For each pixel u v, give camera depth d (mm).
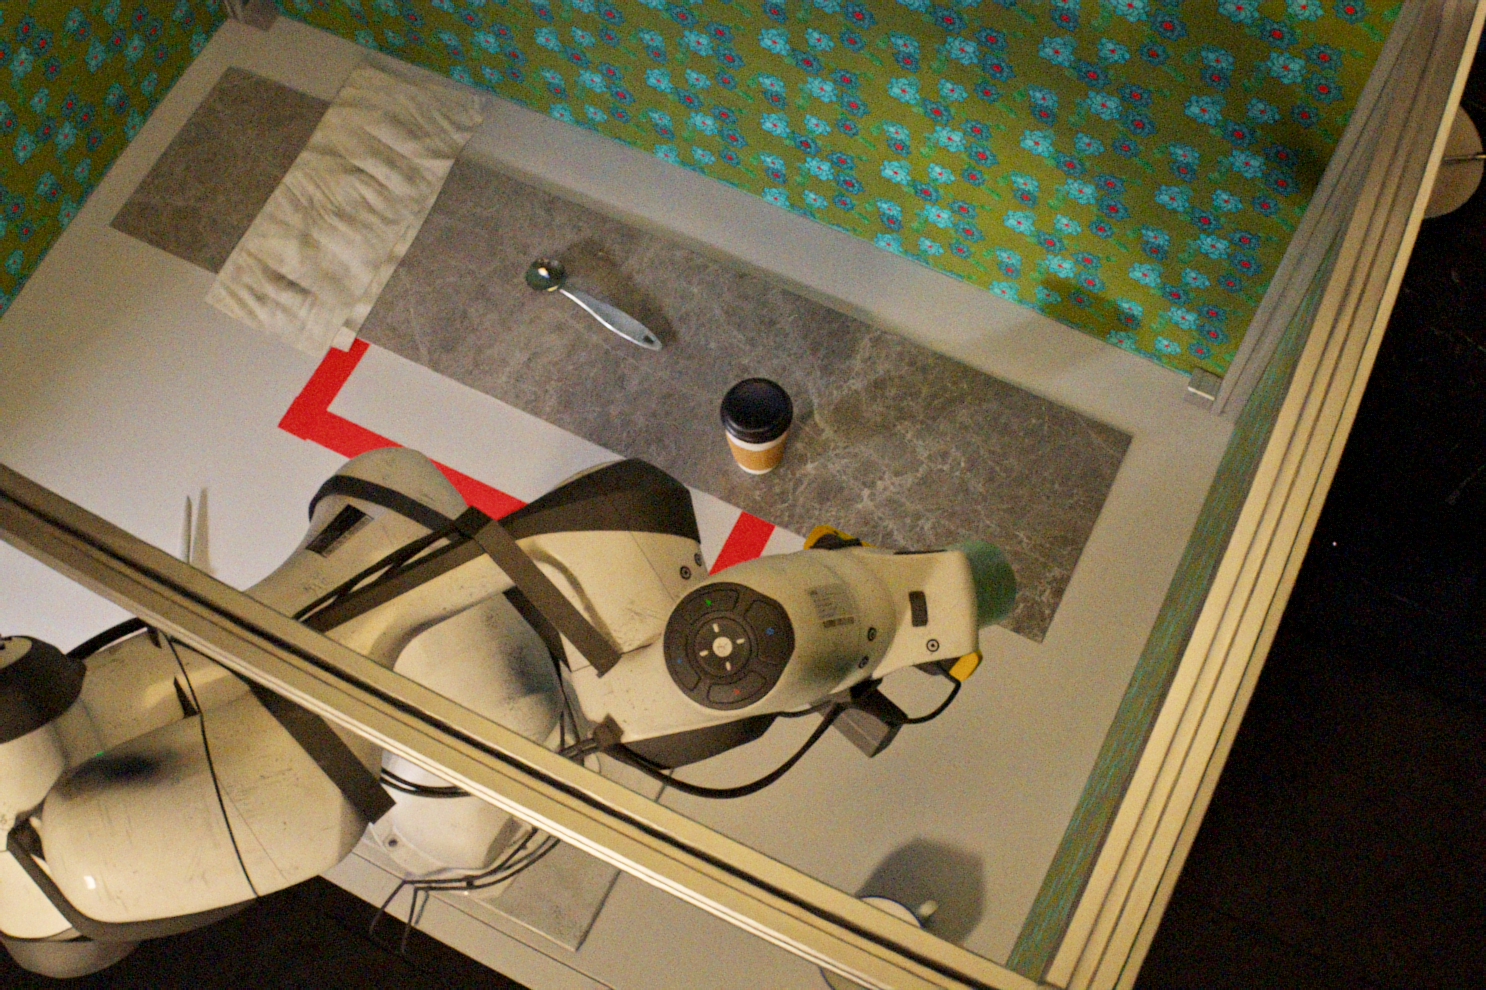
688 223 1718
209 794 870
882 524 1576
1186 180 1377
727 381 1640
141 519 1594
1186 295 1521
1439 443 1809
